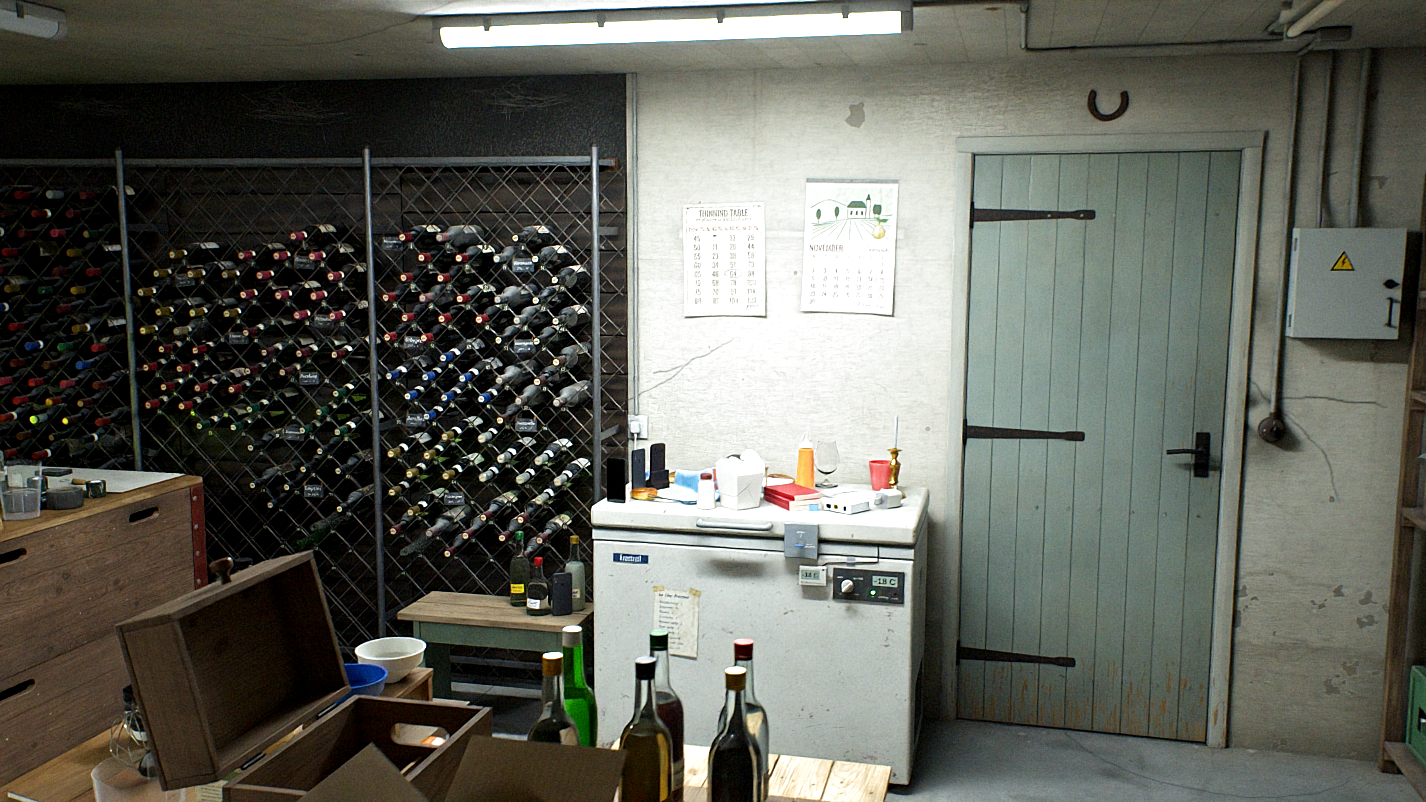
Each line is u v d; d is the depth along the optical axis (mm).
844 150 4361
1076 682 4414
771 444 4562
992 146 4229
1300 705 4248
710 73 4438
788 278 4468
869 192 4357
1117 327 4225
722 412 4591
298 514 5011
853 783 2693
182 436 5089
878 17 3091
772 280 4483
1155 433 4241
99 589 4040
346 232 4799
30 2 3248
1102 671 4388
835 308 4435
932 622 4507
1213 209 4107
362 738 1704
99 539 4029
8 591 3683
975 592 4457
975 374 4356
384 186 4736
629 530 4016
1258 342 4127
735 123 4440
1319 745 4251
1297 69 3978
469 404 4745
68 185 5058
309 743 1585
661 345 4612
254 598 1665
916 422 4427
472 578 4866
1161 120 4108
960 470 4400
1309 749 4260
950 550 4442
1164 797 3930
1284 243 4052
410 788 1224
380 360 4580
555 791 1229
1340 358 4077
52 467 4644
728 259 4506
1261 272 4097
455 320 4501
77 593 3948
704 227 4512
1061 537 4360
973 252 4303
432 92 4694
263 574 1587
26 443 5018
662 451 4289
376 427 4587
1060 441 4318
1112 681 4384
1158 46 3796
